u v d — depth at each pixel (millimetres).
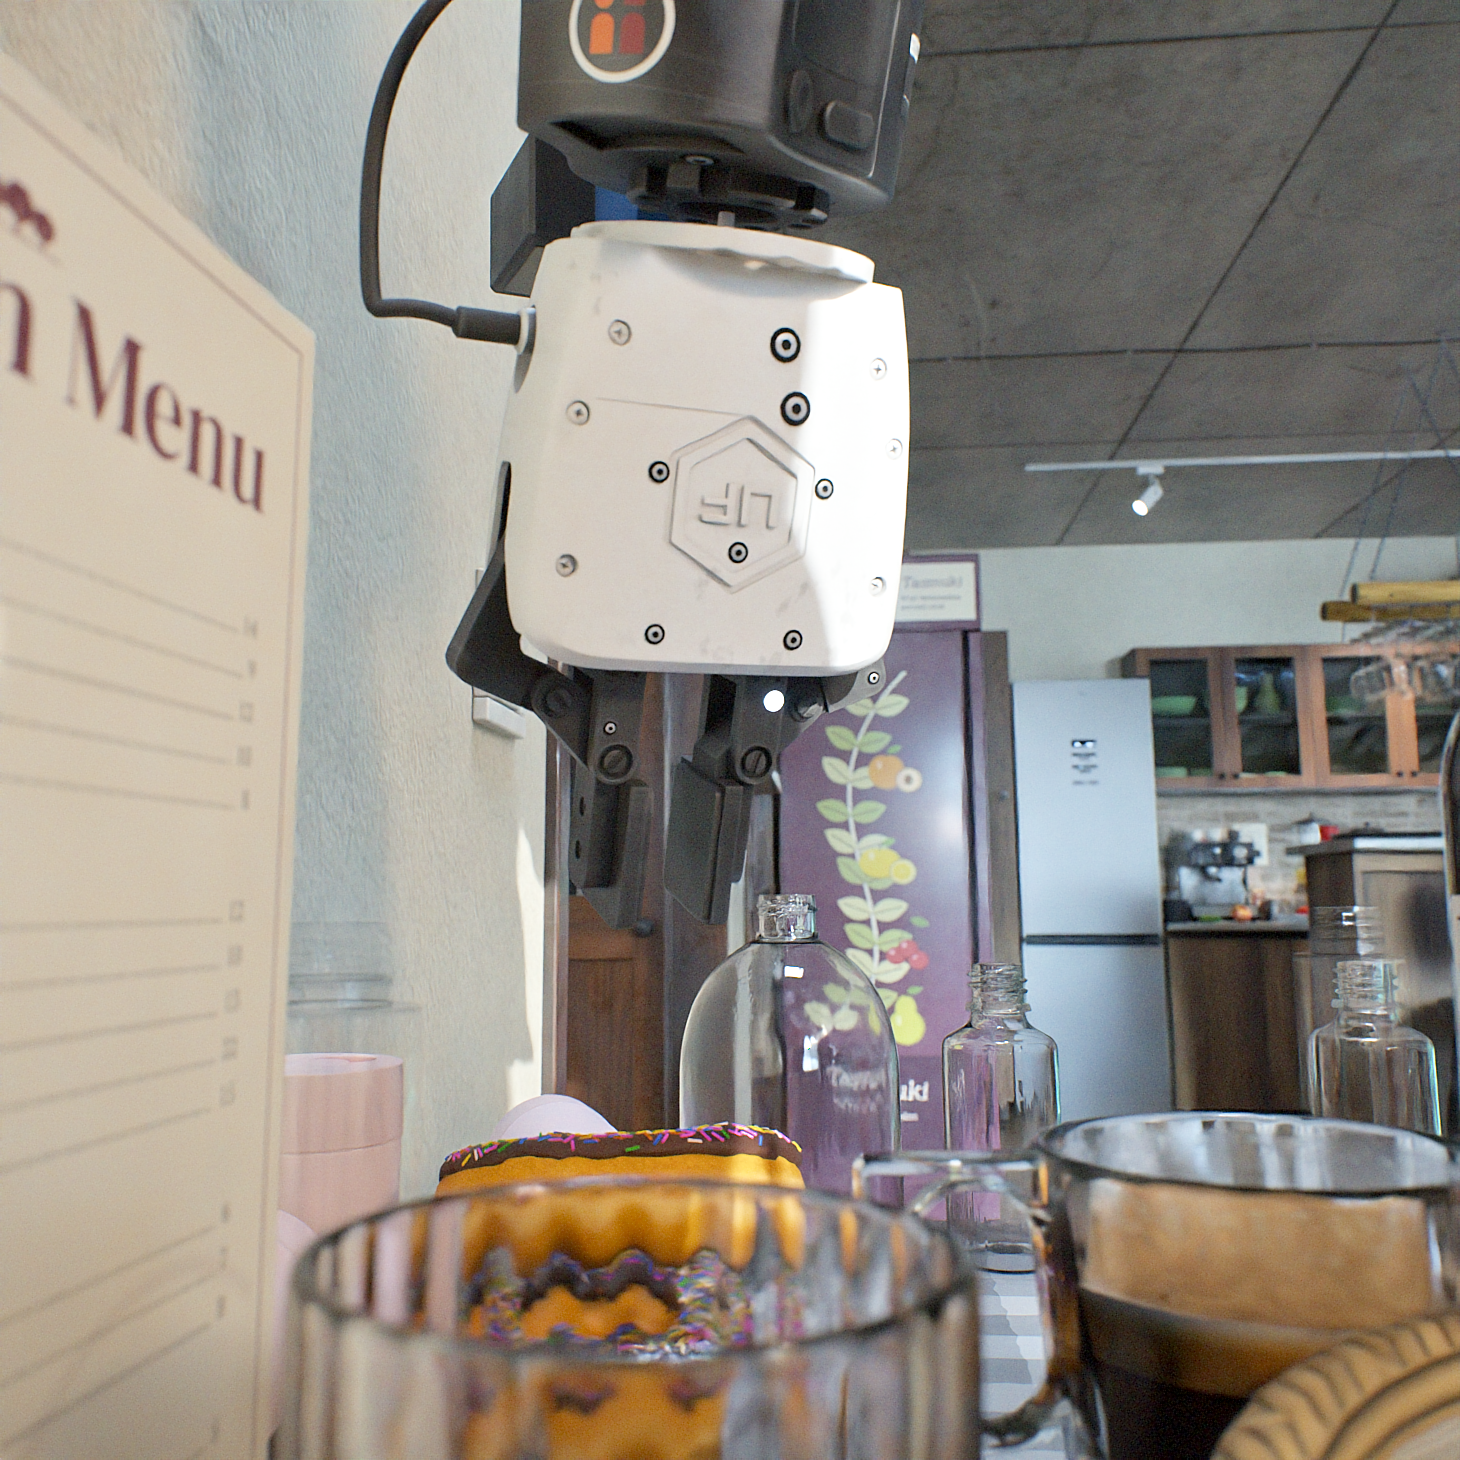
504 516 339
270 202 454
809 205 313
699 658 320
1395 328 4151
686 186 303
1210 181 3296
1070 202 3394
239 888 188
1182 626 6611
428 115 638
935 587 3918
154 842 168
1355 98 2955
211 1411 177
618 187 341
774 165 293
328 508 502
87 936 154
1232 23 2700
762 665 327
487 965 719
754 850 3174
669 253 297
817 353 314
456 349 679
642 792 336
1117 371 4485
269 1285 193
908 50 303
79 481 155
